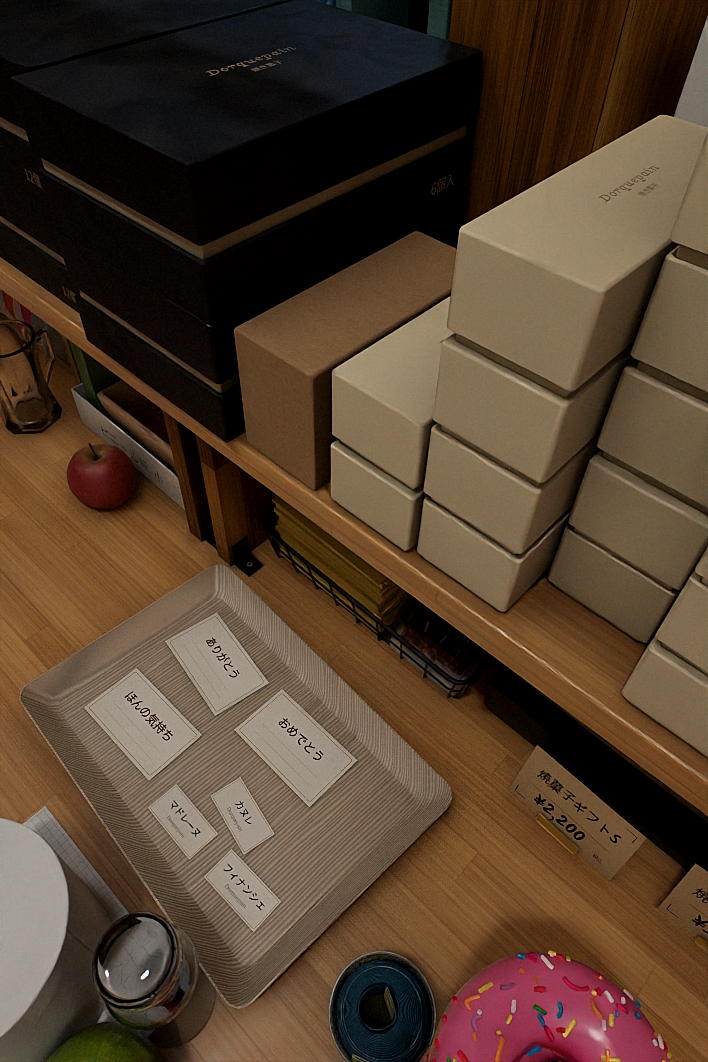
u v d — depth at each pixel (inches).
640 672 10.89
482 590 12.53
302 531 24.48
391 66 14.16
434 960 18.76
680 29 12.50
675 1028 17.89
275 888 19.70
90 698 23.26
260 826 20.71
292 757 22.04
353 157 13.70
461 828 20.93
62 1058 15.22
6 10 16.08
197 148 11.56
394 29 15.66
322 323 13.43
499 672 22.64
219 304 13.17
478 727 22.96
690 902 18.94
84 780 21.07
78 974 15.92
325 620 25.47
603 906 19.65
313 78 13.66
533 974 10.72
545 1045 10.52
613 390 10.18
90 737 22.41
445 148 15.63
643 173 9.75
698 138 10.54
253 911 19.28
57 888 15.56
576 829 20.31
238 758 22.05
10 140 15.83
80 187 14.08
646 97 13.45
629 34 13.08
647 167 9.87
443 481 11.59
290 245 13.70
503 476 10.54
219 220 12.17
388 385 11.76
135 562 27.00
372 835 20.65
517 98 15.16
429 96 14.35
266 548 27.53
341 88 13.35
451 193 16.61
